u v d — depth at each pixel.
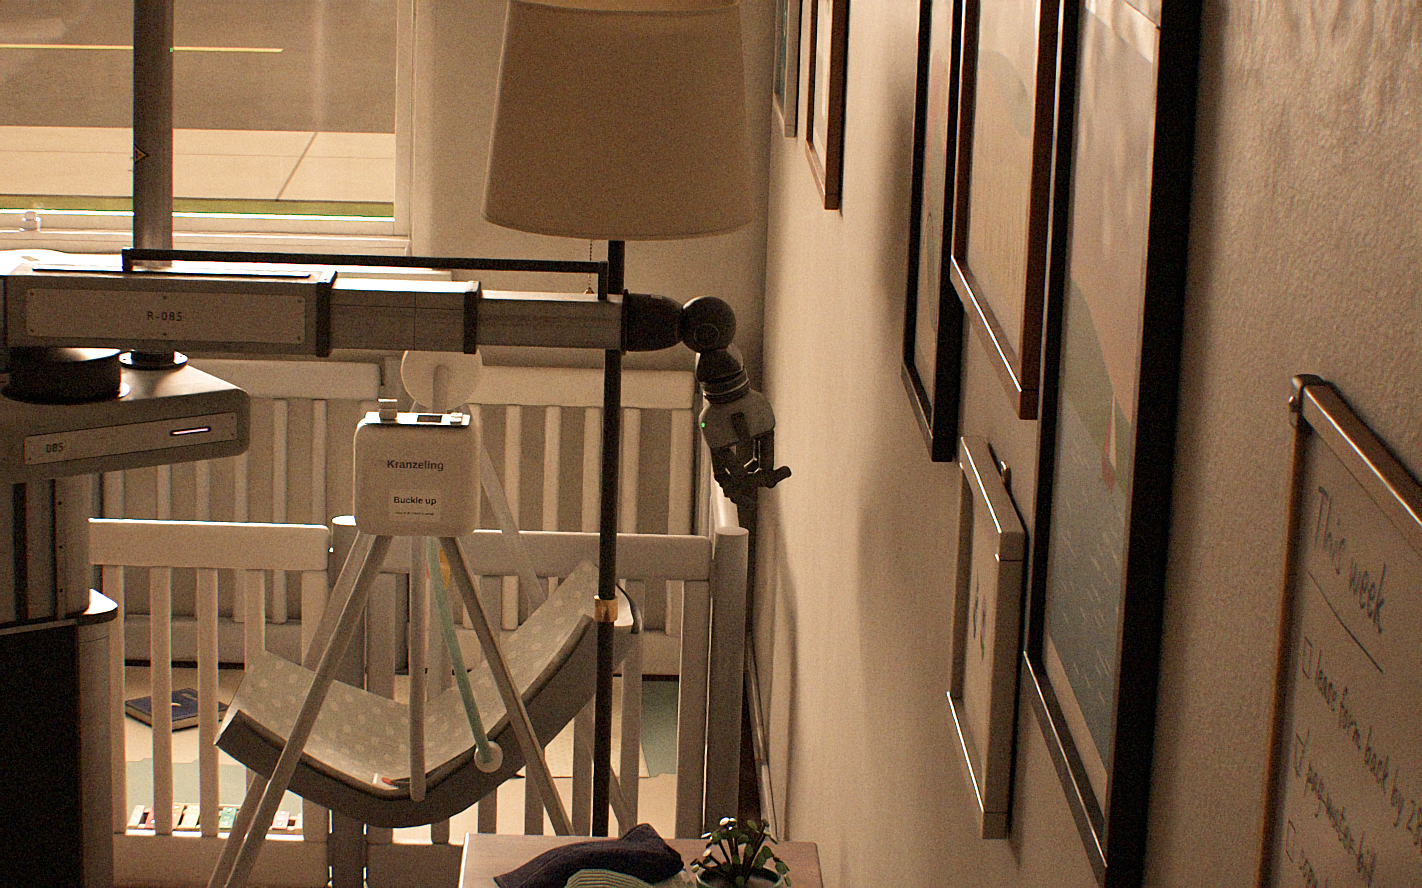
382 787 5.064
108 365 4.235
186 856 5.571
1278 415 1.578
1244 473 1.659
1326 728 1.415
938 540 3.156
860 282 4.200
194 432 4.282
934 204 3.146
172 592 6.741
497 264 4.228
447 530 4.612
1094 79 2.121
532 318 4.221
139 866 5.574
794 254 5.677
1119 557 1.973
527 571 5.346
